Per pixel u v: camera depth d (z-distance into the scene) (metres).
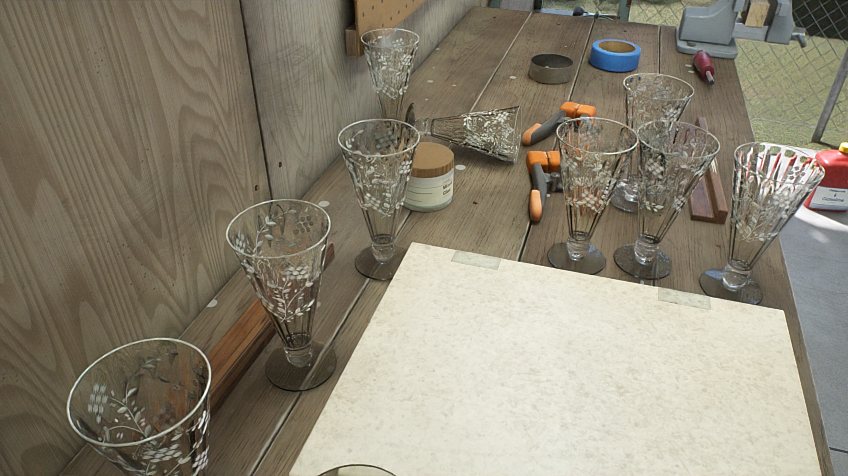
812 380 0.603
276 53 0.742
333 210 0.845
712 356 0.545
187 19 0.577
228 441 0.547
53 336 0.493
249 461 0.530
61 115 0.461
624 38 1.435
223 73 0.648
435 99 1.144
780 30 1.308
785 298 0.702
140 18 0.519
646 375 0.527
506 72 1.253
